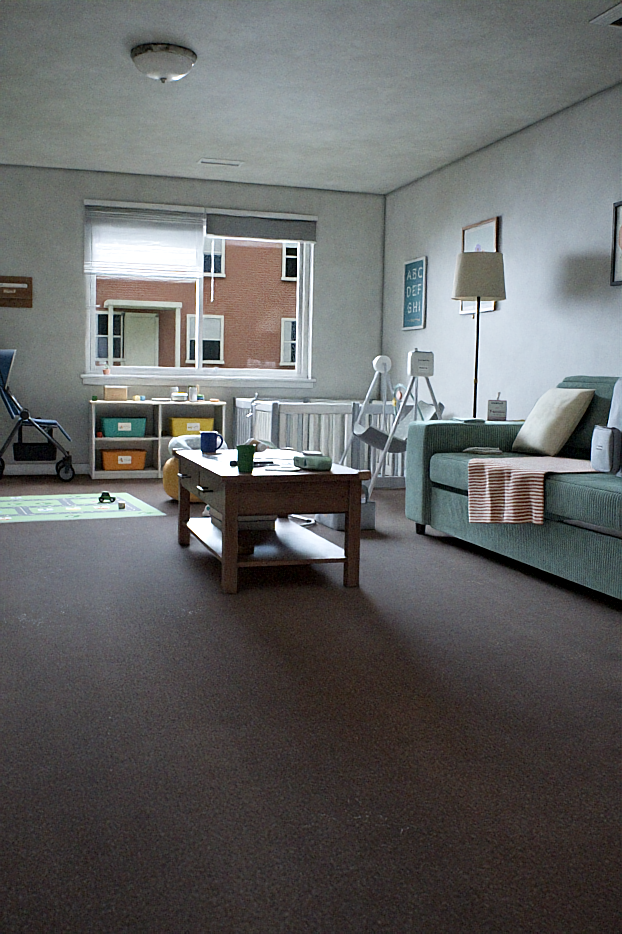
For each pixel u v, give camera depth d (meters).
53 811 1.654
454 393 6.615
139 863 1.483
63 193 7.025
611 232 4.811
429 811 1.690
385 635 2.867
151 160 6.714
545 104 5.132
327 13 3.911
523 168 5.656
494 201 6.014
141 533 4.617
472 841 1.579
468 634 2.894
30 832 1.573
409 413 6.413
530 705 2.261
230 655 2.627
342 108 5.322
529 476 3.593
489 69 4.576
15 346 7.027
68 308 7.122
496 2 3.744
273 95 5.098
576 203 5.115
